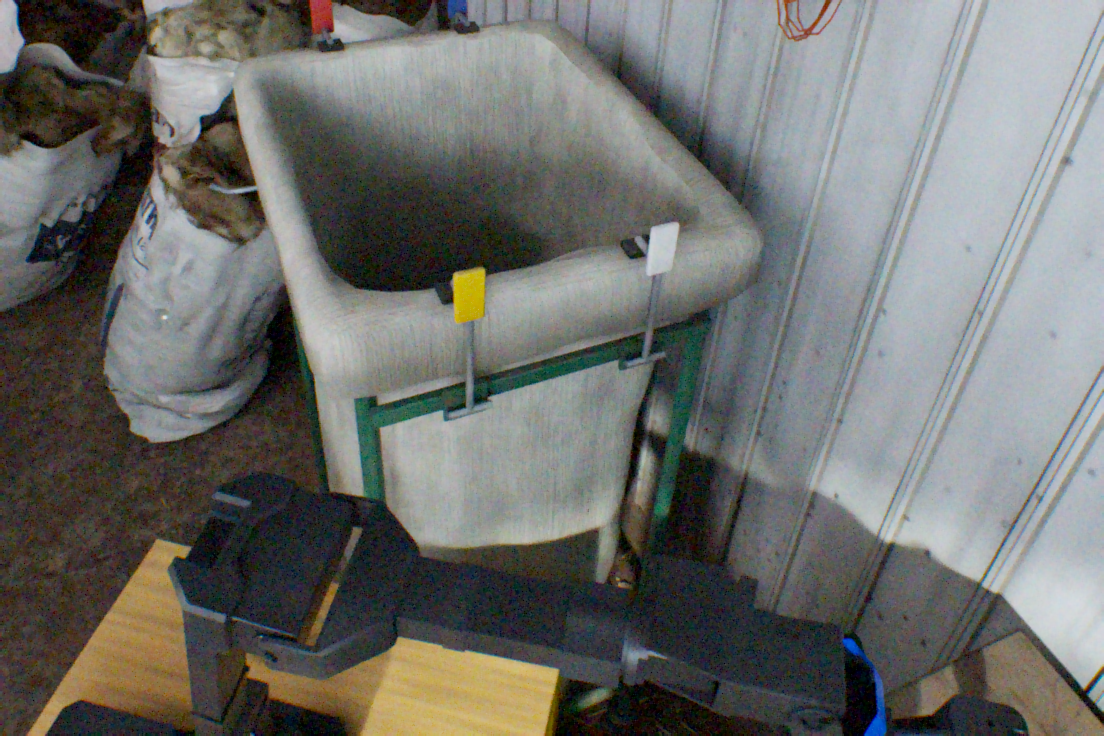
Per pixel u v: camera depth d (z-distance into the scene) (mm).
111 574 1663
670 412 1483
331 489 1377
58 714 818
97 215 2168
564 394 1038
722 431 1331
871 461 1022
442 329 815
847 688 529
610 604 523
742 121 1127
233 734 686
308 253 865
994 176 787
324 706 889
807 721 487
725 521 1368
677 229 840
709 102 1188
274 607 511
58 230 2039
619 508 1236
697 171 1017
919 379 923
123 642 928
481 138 1354
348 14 2003
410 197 1355
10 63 2210
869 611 1081
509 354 867
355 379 811
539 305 848
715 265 921
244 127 1091
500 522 1108
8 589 1629
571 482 1121
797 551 1204
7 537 1711
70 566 1671
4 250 2012
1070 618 804
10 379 2020
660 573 530
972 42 779
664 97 1297
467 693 907
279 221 919
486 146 1364
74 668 904
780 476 1207
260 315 1798
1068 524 786
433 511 1071
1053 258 748
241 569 525
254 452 1899
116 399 1916
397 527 558
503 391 899
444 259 1470
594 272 872
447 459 1019
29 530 1725
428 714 888
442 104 1292
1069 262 734
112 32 2308
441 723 882
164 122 1976
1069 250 732
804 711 484
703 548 1468
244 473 1856
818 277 1045
